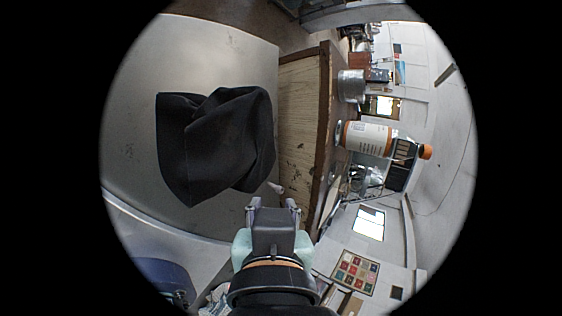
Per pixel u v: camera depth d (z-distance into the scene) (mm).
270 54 190
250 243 58
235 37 129
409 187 3361
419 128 2765
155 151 94
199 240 140
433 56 1502
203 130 125
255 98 177
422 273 768
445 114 1625
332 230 3027
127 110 55
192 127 113
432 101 2151
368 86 3674
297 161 320
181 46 80
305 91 250
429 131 2499
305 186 324
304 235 71
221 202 187
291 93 275
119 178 54
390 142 192
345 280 1371
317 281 1294
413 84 2548
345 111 331
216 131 142
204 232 162
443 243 766
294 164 330
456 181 1028
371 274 1333
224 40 119
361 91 211
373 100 5457
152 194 92
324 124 242
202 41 97
